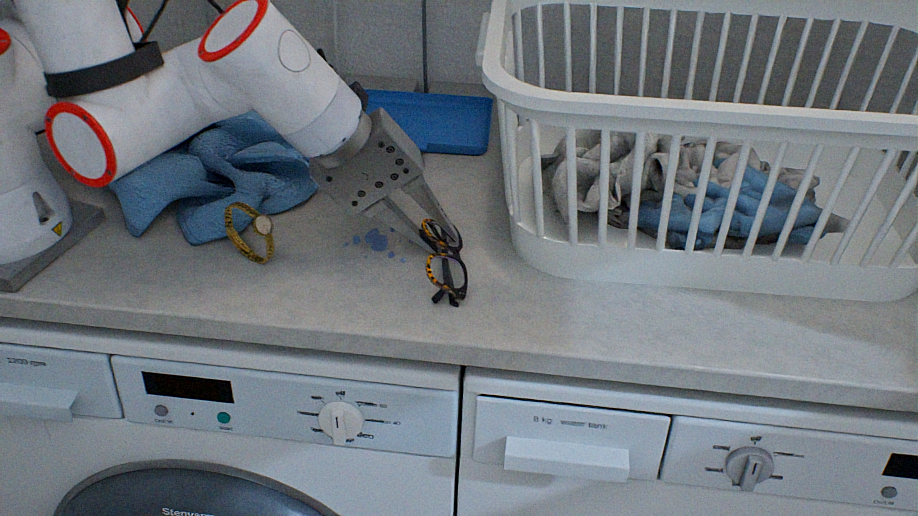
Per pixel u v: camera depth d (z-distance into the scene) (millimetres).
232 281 971
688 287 989
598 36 1333
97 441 1071
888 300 979
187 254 1009
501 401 952
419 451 1009
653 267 974
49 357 993
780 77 1336
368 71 1408
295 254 1015
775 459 952
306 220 1072
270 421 1010
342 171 905
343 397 975
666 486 1000
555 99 830
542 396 942
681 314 951
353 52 1393
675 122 848
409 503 1068
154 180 1014
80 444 1078
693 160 1112
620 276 987
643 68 1165
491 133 1265
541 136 1206
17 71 910
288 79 808
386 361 958
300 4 1359
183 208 1072
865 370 889
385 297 958
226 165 1040
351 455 1032
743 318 949
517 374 949
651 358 893
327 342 921
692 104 829
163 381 992
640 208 1051
